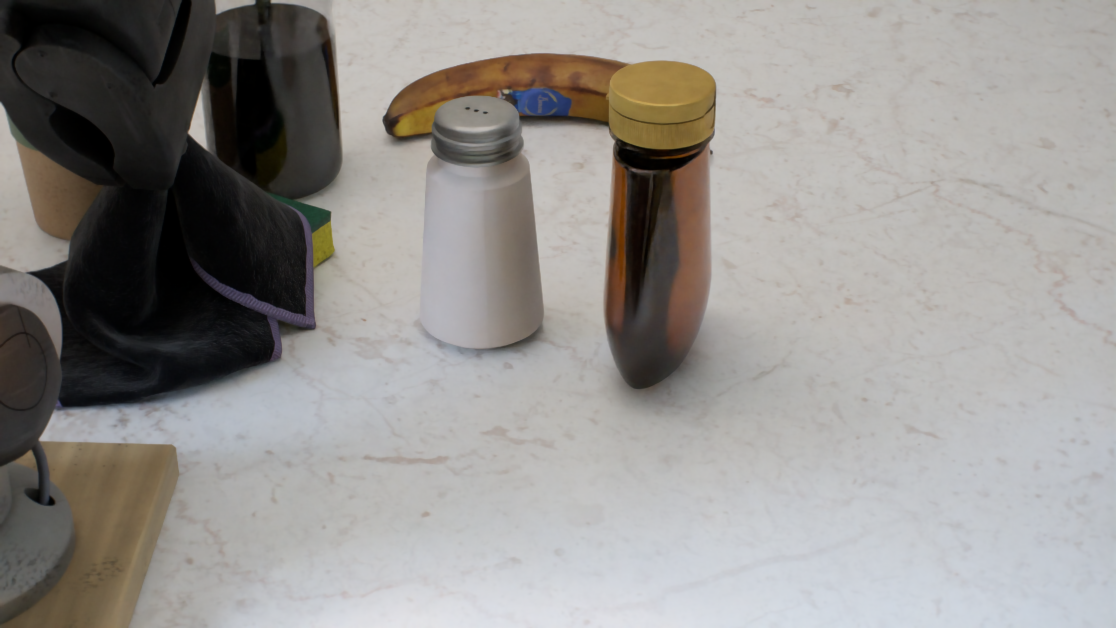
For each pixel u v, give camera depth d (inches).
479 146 35.75
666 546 33.00
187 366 36.37
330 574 32.44
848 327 38.40
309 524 33.50
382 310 38.94
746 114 45.70
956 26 49.57
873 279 39.83
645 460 34.94
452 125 35.83
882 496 34.08
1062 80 47.10
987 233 41.29
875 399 36.43
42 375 28.96
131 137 33.73
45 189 40.58
